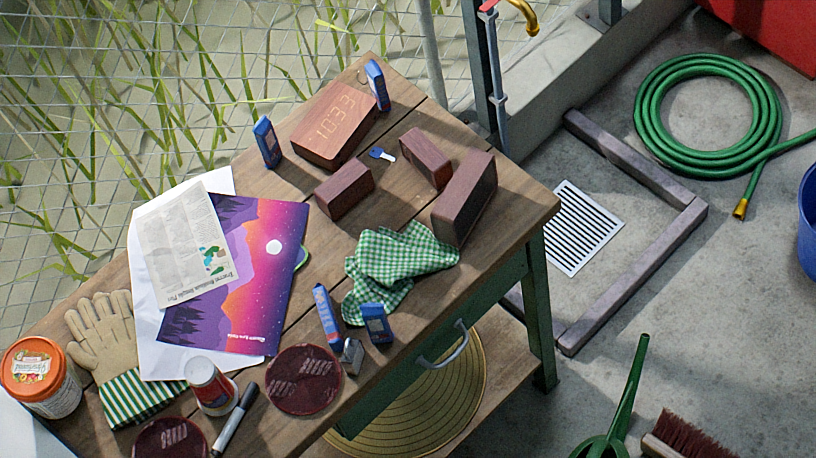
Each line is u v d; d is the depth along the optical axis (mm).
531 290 2240
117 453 1716
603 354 2694
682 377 2652
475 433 2567
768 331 2724
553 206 2022
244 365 1821
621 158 2995
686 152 3017
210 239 1969
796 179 2999
